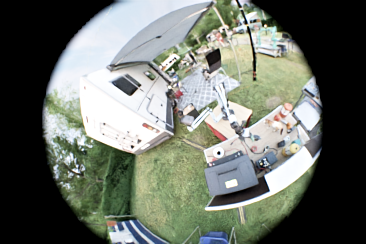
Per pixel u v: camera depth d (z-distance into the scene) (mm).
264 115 901
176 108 2957
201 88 2667
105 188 1429
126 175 2638
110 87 777
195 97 2619
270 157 289
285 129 270
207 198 896
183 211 934
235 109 783
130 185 2637
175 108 3185
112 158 2486
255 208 338
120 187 2036
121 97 934
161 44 1639
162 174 1829
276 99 750
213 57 1394
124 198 1817
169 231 657
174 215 929
